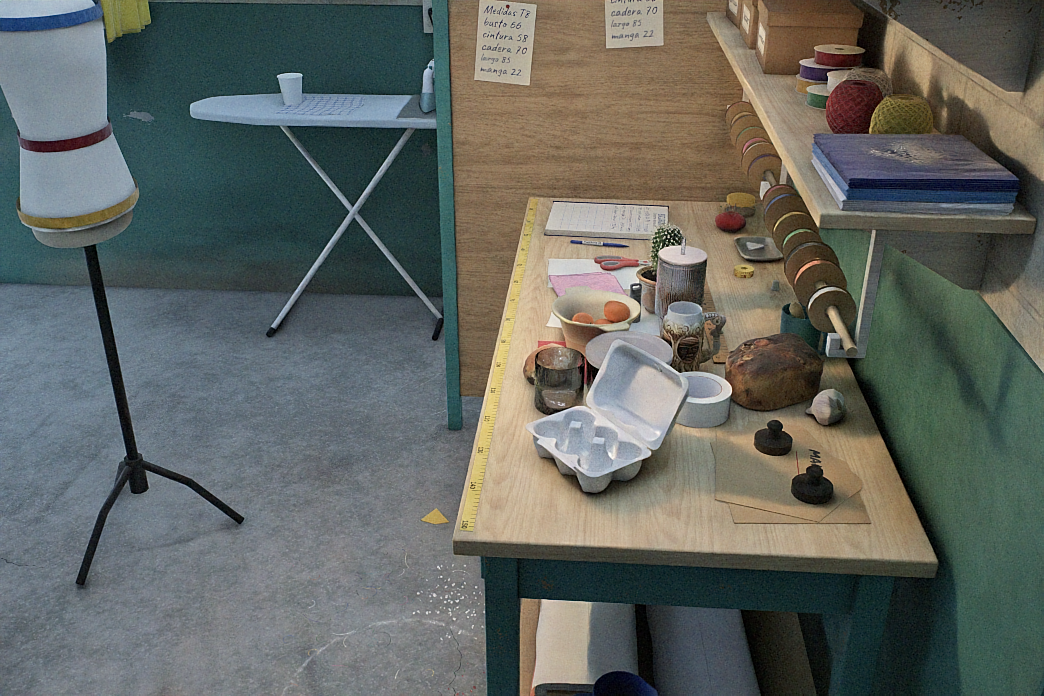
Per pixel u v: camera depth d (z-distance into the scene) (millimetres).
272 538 2725
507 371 1887
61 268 4222
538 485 1555
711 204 2751
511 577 1509
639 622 2091
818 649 2172
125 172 2318
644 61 2673
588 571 1513
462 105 2761
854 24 1813
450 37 2681
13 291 4199
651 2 2603
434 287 4137
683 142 2763
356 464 3047
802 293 1502
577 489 1546
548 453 1608
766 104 1662
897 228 1182
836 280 1489
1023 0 1169
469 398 3408
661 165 2796
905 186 1168
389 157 3509
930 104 1562
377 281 4143
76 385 3481
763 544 1426
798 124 1546
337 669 2296
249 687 2247
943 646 1423
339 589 2541
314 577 2582
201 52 3770
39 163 2147
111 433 3201
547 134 2780
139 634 2395
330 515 2818
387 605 2488
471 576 2587
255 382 3504
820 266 1481
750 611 2122
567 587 1529
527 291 2219
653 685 1935
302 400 3393
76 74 2100
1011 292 1235
